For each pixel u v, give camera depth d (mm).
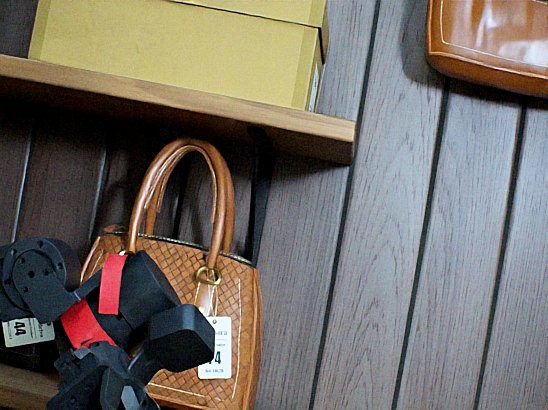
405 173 1214
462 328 1201
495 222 1203
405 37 1222
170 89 1007
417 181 1213
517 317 1195
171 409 1093
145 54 1034
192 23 1032
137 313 882
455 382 1198
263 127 1017
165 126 1209
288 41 1023
